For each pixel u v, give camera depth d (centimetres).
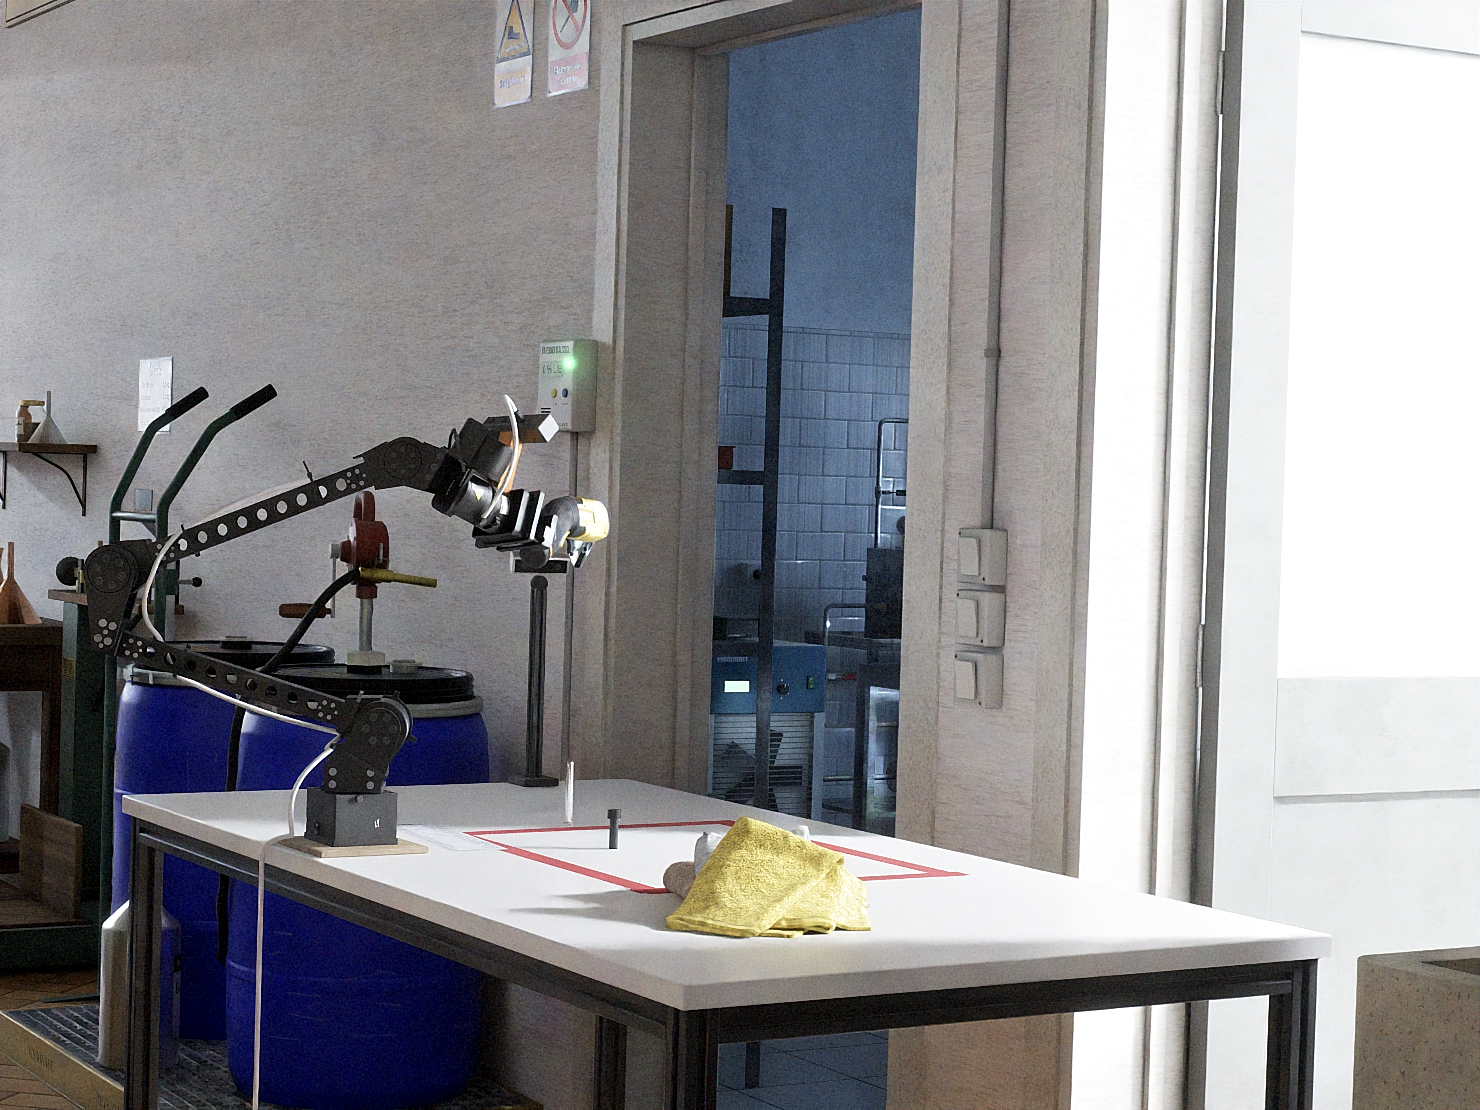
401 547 597.3
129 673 588.8
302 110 649.5
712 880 312.5
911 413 431.0
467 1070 535.5
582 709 524.2
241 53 684.5
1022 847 404.9
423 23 591.1
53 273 815.6
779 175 984.7
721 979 276.5
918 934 307.8
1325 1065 413.1
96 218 781.4
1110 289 392.2
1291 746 405.9
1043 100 402.9
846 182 998.7
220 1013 579.8
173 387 724.1
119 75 765.6
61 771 750.9
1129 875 397.9
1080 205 394.1
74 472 795.7
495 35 560.1
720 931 303.0
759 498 985.7
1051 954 297.4
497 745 555.5
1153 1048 399.7
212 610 696.9
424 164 589.7
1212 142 400.3
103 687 738.2
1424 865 421.1
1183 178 396.4
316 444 639.4
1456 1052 259.1
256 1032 357.0
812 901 311.2
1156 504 397.8
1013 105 409.2
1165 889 399.7
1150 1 393.8
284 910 520.2
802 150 989.1
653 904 323.5
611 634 514.7
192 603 709.5
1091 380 392.4
